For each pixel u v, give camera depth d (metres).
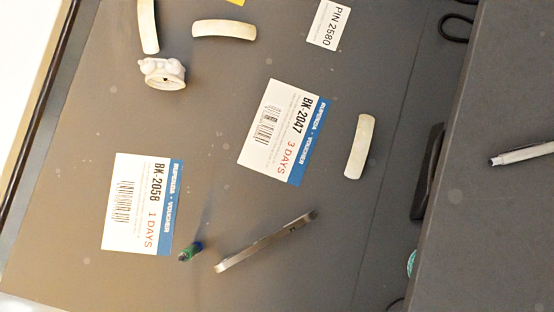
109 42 0.696
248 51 0.695
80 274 0.655
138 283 0.653
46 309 1.262
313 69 0.691
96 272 0.655
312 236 0.661
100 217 0.664
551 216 0.428
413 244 0.659
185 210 0.665
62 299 0.650
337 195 0.668
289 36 0.697
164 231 0.661
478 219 0.427
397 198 0.667
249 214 0.665
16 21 0.666
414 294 0.419
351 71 0.691
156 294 0.651
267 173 0.671
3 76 0.656
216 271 0.631
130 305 0.649
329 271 0.655
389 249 0.659
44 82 0.709
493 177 0.432
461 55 0.694
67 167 0.673
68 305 0.649
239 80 0.689
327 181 0.670
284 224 0.663
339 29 0.697
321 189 0.669
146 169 0.672
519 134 0.437
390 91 0.687
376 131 0.679
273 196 0.668
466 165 0.433
